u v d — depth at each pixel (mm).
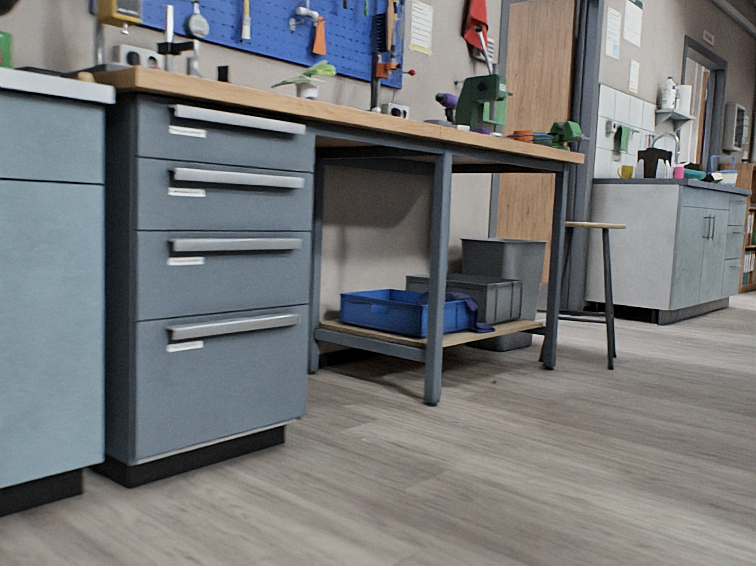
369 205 2953
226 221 1612
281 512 1473
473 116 2673
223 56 2333
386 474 1709
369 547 1337
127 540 1325
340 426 2069
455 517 1484
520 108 4701
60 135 1334
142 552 1282
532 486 1671
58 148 1334
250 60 2417
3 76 1223
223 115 1537
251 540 1345
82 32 1972
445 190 2245
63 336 1377
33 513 1422
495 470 1765
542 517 1501
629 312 4879
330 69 1935
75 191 1367
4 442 1312
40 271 1331
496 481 1693
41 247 1328
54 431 1382
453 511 1513
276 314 1751
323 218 2757
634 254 4406
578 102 4482
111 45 2039
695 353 3452
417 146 2123
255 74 2439
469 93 2663
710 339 3886
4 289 1285
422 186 3214
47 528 1360
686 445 2025
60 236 1353
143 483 1584
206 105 1542
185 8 2191
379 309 2848
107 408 1562
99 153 1396
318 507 1505
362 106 2862
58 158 1336
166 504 1489
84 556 1260
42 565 1223
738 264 5323
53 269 1349
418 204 3205
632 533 1442
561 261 2910
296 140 1749
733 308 5357
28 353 1329
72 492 1506
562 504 1573
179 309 1541
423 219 3244
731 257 5157
